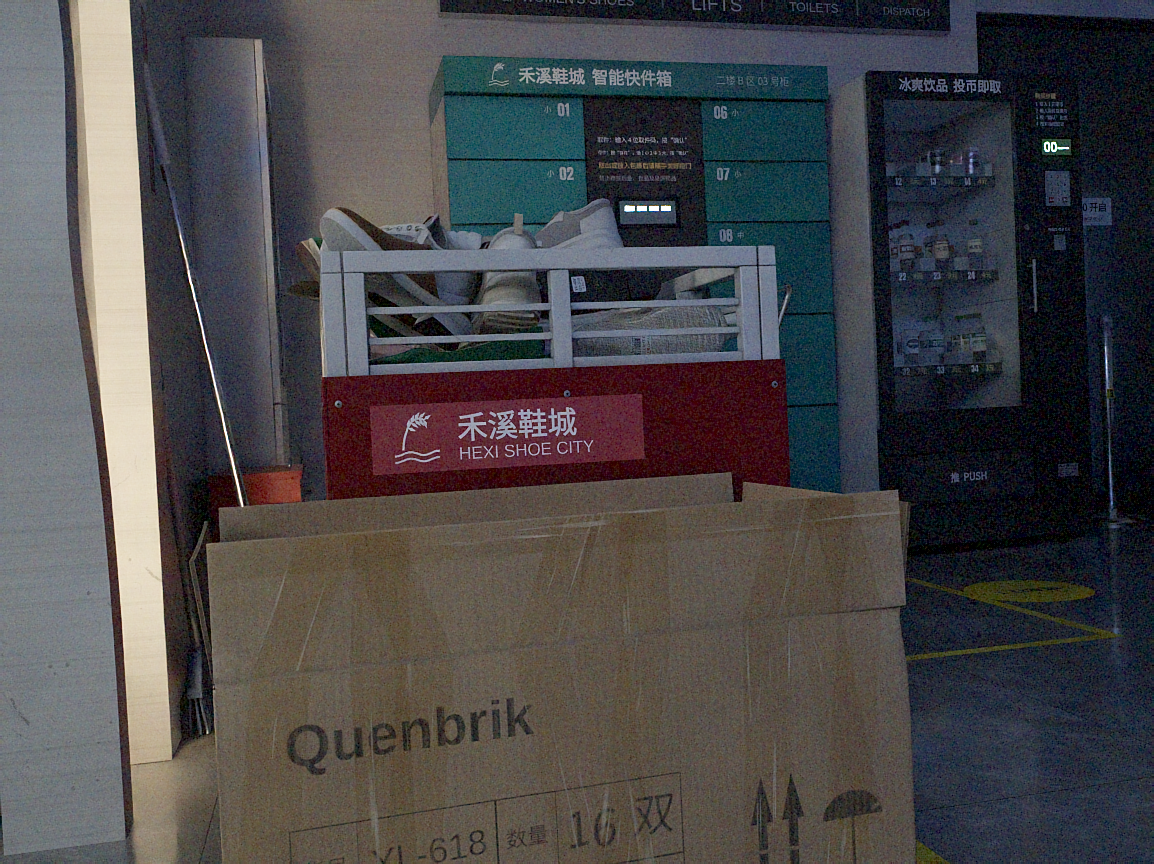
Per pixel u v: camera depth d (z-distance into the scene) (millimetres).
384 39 4380
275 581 900
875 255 4081
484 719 948
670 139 4141
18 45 1546
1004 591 3408
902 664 1070
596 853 977
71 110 1595
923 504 4144
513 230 1475
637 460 1427
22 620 1665
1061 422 4267
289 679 899
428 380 1362
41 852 1674
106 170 2062
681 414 1440
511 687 954
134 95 2073
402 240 1438
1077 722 2069
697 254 1449
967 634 2845
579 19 4518
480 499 1342
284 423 3613
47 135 1540
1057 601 3217
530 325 1492
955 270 4419
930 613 3132
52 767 1683
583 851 974
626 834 985
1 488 1627
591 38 4579
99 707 1697
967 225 4658
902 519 1082
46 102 1549
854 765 1055
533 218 4018
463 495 1336
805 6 4738
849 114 4216
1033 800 1693
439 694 936
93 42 2054
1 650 1661
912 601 3321
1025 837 1556
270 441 3379
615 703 982
